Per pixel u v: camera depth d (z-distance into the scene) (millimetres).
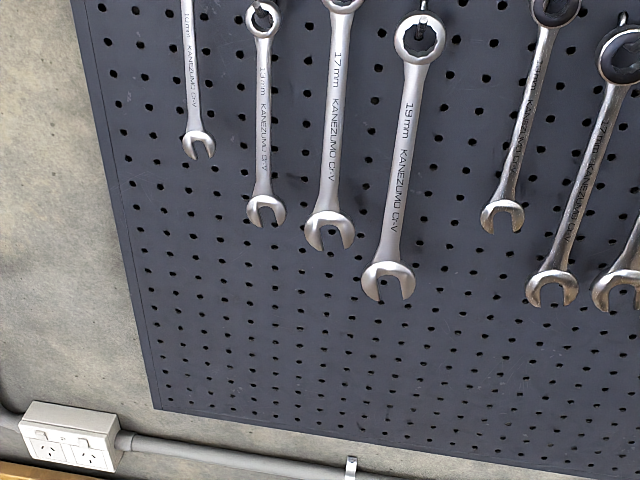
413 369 619
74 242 615
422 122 453
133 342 697
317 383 657
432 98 441
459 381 619
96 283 647
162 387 705
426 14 373
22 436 865
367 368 629
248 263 595
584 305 534
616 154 444
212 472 842
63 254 628
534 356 581
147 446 789
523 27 401
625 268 452
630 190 483
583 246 497
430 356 604
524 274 524
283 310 597
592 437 640
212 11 427
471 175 474
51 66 498
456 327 574
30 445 797
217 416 723
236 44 439
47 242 621
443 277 540
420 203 497
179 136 494
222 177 512
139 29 444
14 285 670
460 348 590
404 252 530
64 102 517
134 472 877
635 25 364
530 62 414
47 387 780
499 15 399
